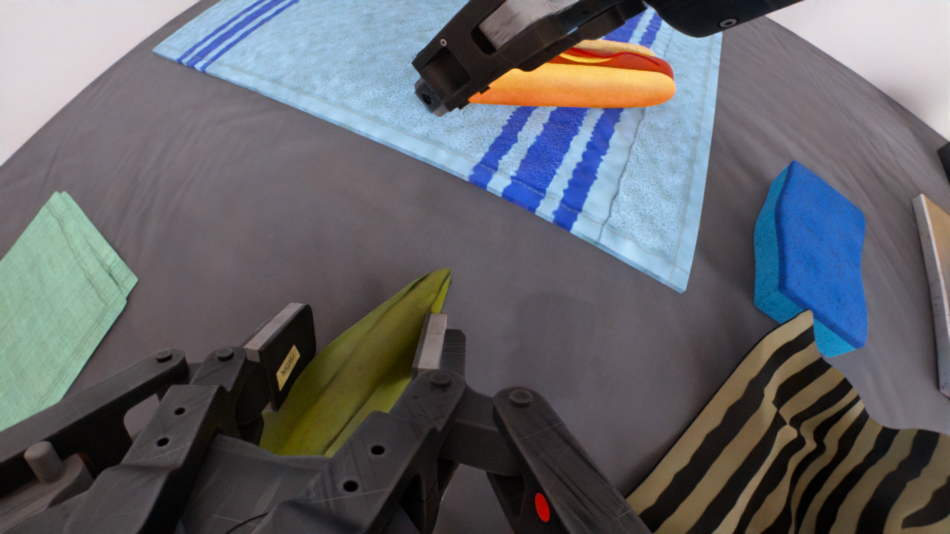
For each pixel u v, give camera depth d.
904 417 0.134
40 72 0.181
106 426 0.055
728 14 0.082
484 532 0.117
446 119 0.192
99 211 0.165
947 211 0.214
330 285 0.155
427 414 0.074
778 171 0.203
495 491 0.080
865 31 0.264
